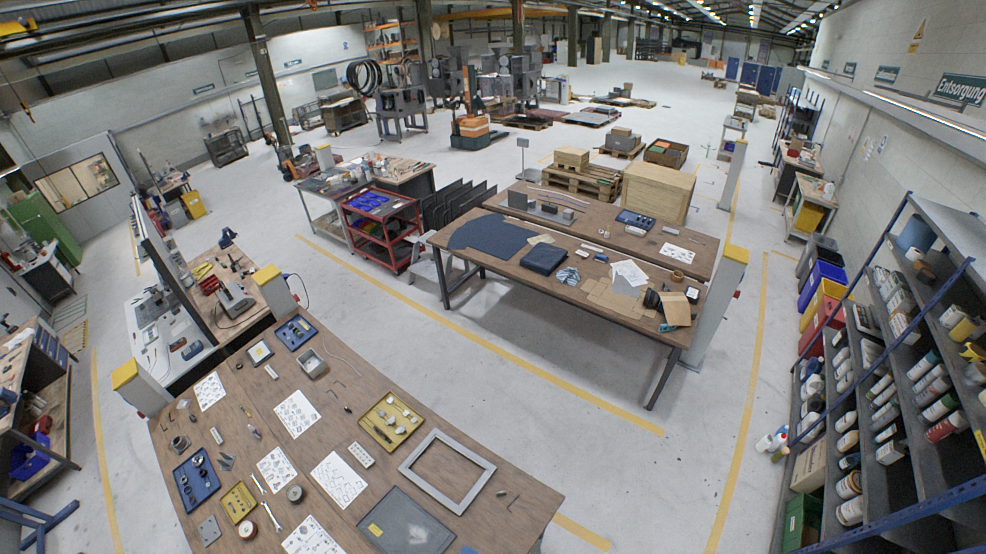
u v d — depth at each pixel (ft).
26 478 5.892
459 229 10.973
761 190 19.858
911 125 7.164
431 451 5.537
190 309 6.749
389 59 48.565
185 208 21.749
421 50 45.118
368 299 13.162
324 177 15.908
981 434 2.259
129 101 26.274
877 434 4.332
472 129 24.671
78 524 5.793
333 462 5.332
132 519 6.189
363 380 6.718
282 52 38.559
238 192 24.497
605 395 9.459
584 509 7.068
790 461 6.747
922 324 4.802
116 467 7.248
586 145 26.114
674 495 7.028
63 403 8.143
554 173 18.149
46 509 5.903
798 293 11.985
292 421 5.937
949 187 5.207
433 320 12.142
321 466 5.261
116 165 22.215
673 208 15.376
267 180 25.715
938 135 5.632
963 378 2.799
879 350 5.697
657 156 21.965
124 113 26.316
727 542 5.940
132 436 8.134
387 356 10.960
